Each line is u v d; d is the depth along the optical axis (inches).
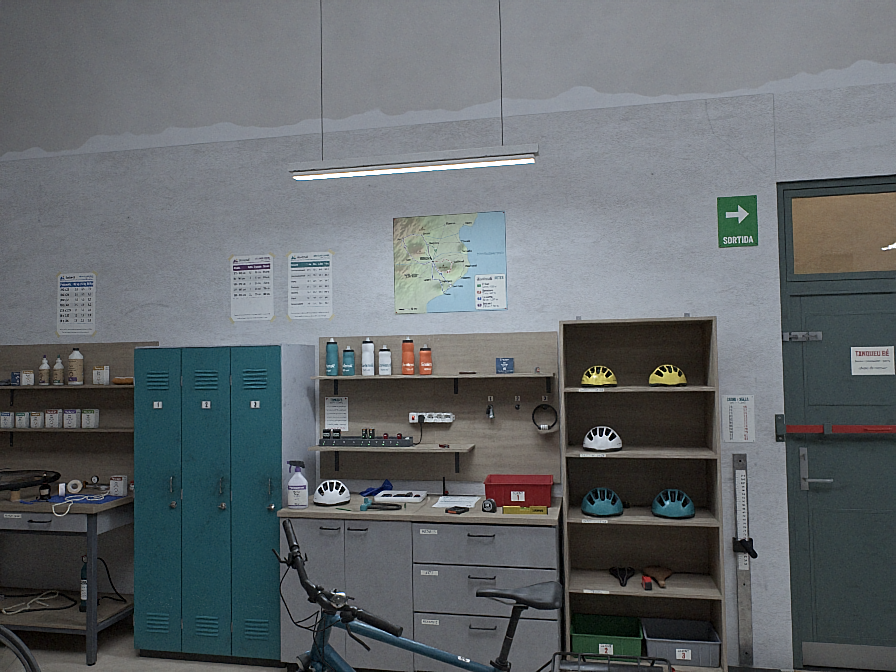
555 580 137.51
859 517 149.06
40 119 193.03
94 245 188.15
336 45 175.82
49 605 172.24
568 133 163.15
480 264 166.28
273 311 176.76
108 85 188.97
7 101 195.46
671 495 151.81
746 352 153.53
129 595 178.85
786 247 153.47
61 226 190.47
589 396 159.64
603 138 161.47
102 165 188.49
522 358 162.91
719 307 155.00
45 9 193.94
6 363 191.73
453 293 167.39
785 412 152.21
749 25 155.75
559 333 146.41
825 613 149.76
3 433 191.15
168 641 158.13
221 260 180.29
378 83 173.18
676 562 154.55
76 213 189.64
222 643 155.41
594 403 159.36
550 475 159.48
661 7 159.81
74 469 186.22
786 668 149.70
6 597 178.42
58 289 189.89
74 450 186.42
